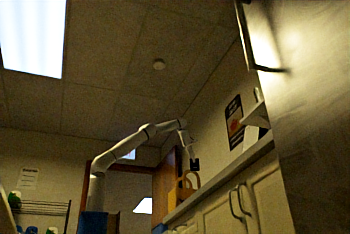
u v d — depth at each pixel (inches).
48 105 143.11
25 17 100.72
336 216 22.41
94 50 113.86
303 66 28.54
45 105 143.04
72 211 147.74
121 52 115.12
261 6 37.73
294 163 27.56
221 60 119.99
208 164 115.70
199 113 132.98
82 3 96.48
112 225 241.25
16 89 132.40
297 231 25.85
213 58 119.05
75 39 109.08
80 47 112.42
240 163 49.96
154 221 152.57
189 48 114.21
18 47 111.93
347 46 24.01
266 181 45.53
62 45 111.63
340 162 22.85
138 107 146.39
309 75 27.58
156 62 117.91
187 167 136.09
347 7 24.66
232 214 49.85
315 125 25.88
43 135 162.84
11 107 143.80
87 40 109.61
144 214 308.18
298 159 27.15
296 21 30.65
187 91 136.61
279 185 42.33
